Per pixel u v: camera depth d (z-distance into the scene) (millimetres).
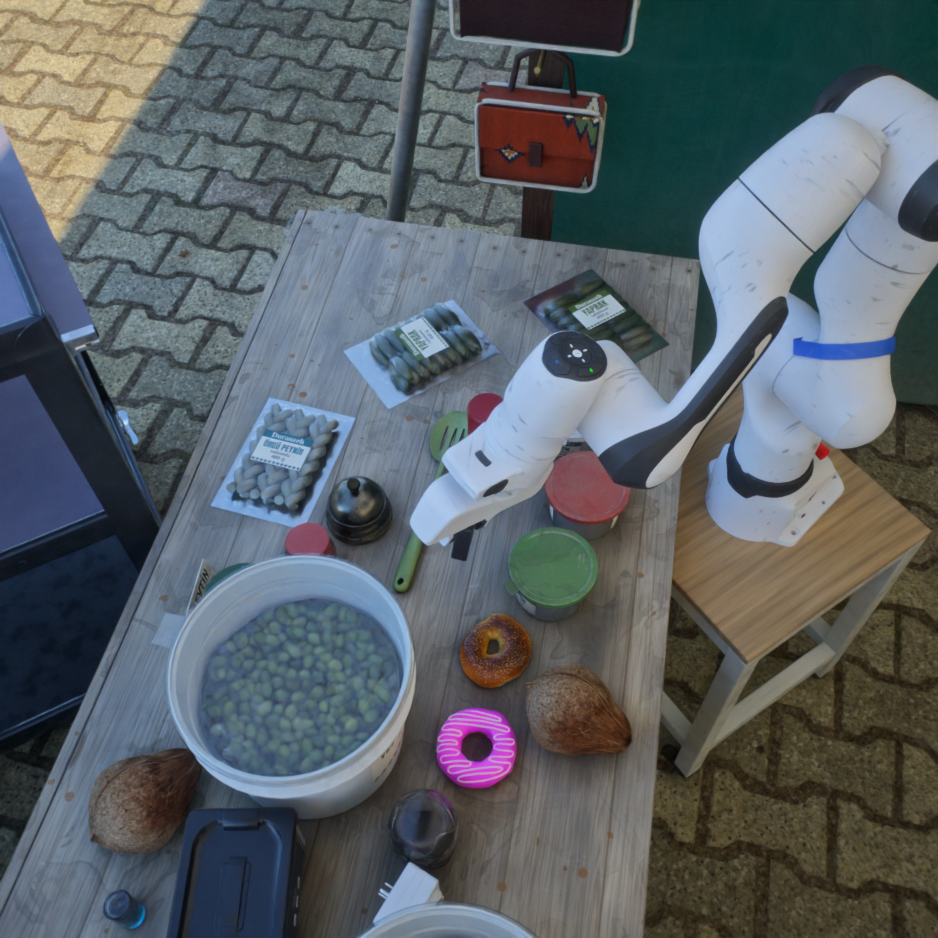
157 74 3162
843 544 1544
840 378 1221
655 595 1419
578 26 1494
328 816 1241
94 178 2880
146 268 2674
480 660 1331
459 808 1251
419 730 1307
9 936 1174
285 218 2786
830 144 963
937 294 2085
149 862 1217
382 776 1240
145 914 1185
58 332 1176
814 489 1521
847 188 973
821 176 967
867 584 1704
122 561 1939
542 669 1355
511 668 1326
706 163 1953
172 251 2712
